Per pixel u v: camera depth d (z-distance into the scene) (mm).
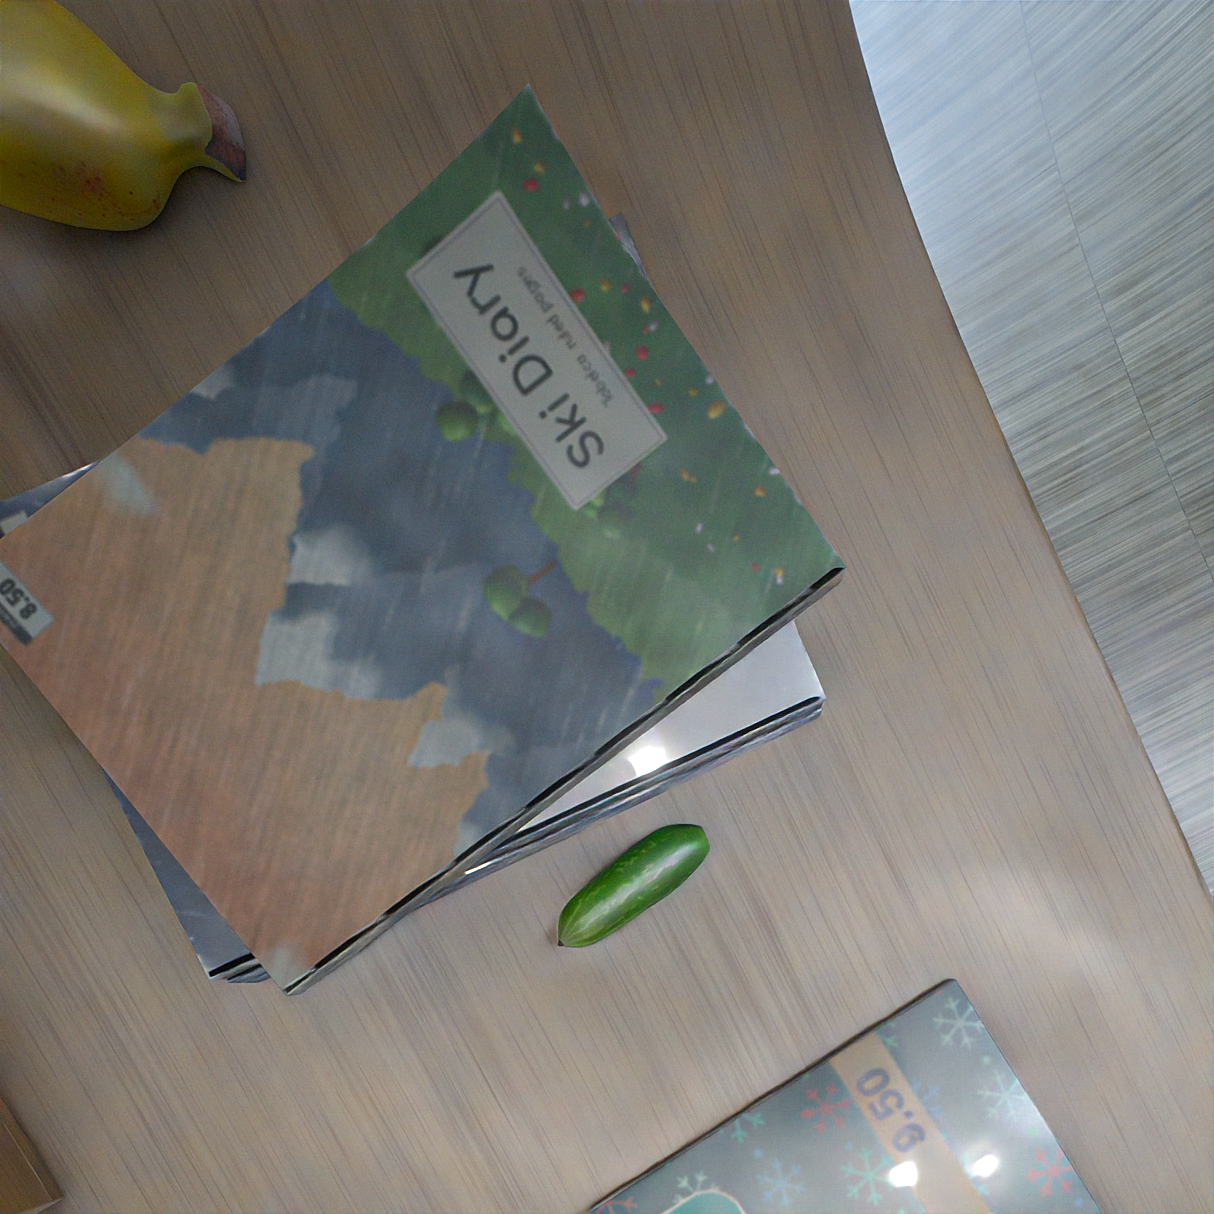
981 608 396
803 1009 409
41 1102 407
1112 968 410
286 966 356
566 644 348
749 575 347
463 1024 407
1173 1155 418
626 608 347
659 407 341
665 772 365
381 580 345
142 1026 405
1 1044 405
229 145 368
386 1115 410
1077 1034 412
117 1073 407
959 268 1087
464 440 341
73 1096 407
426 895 360
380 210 379
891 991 409
